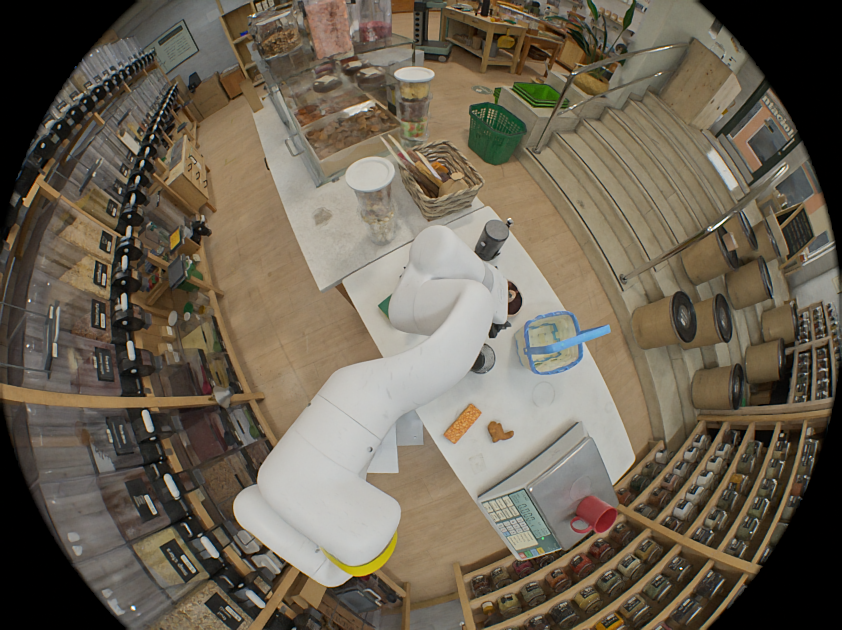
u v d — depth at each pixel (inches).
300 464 6.83
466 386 26.78
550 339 27.81
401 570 46.33
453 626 30.20
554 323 27.16
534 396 26.50
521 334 24.87
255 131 80.97
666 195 48.60
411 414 56.36
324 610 25.18
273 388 57.46
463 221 31.28
